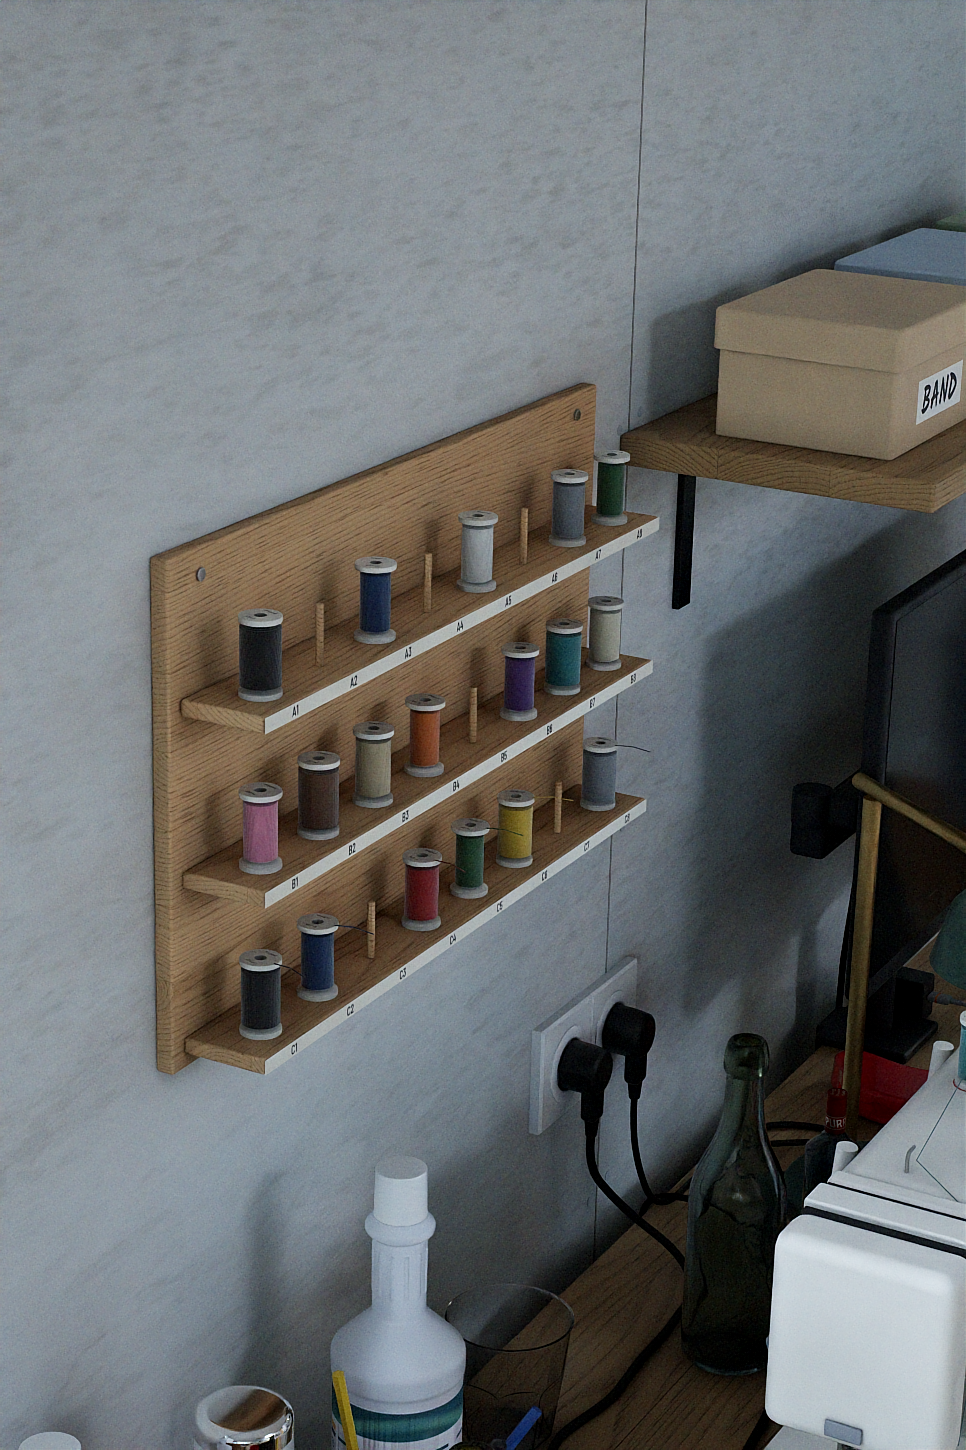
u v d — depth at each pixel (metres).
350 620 1.725
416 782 1.758
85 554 1.505
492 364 1.855
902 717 2.180
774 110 2.169
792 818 2.272
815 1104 2.412
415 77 1.707
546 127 1.860
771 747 2.398
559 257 1.909
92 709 1.535
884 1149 1.726
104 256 1.472
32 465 1.451
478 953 1.990
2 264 1.402
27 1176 1.561
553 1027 2.098
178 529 1.576
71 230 1.444
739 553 2.264
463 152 1.773
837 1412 1.633
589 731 2.082
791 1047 2.571
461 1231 2.047
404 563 1.776
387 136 1.692
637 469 2.073
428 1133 1.973
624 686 1.959
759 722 2.365
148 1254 1.684
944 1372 1.596
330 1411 1.921
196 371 1.563
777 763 2.417
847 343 1.969
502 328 1.858
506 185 1.828
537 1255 2.170
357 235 1.682
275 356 1.629
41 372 1.444
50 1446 1.449
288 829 1.682
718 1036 2.412
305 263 1.639
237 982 1.693
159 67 1.484
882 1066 2.421
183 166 1.518
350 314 1.691
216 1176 1.736
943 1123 1.759
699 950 2.341
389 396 1.748
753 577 2.298
